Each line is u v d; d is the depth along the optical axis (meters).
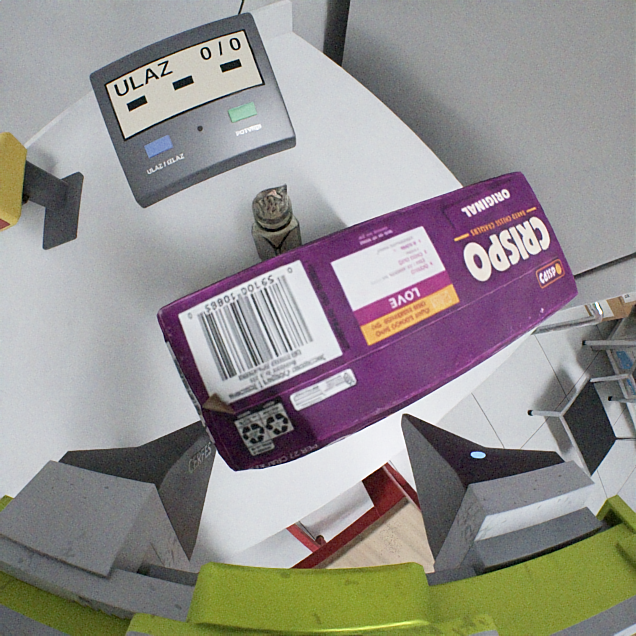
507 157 0.316
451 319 0.100
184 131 0.282
